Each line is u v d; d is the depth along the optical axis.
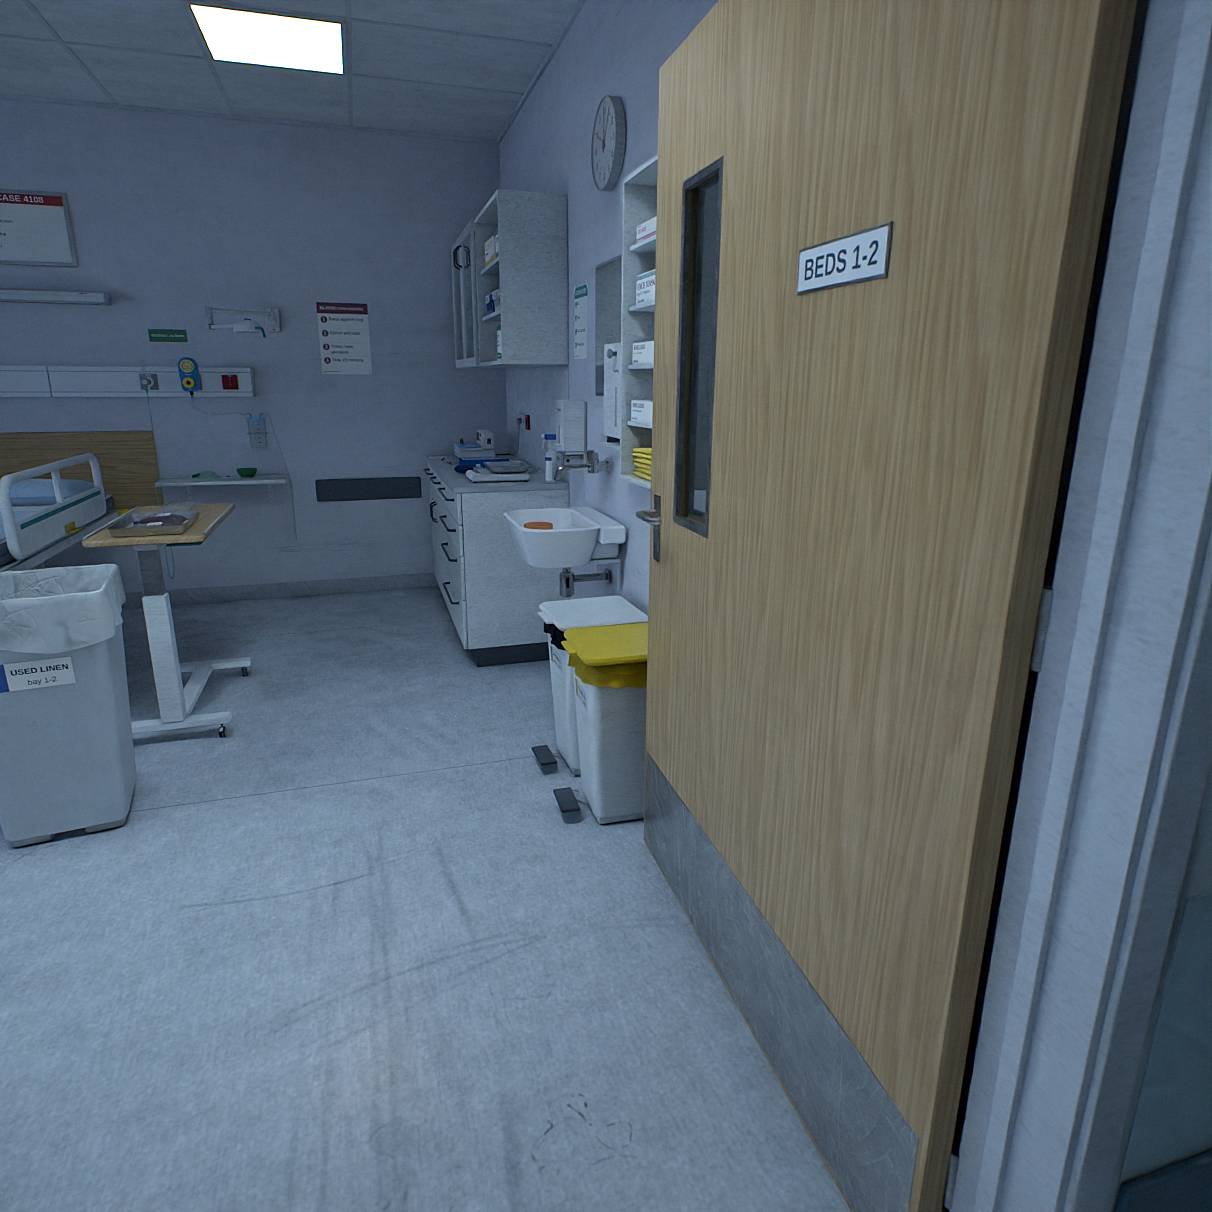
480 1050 1.646
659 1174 1.391
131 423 4.553
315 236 4.586
